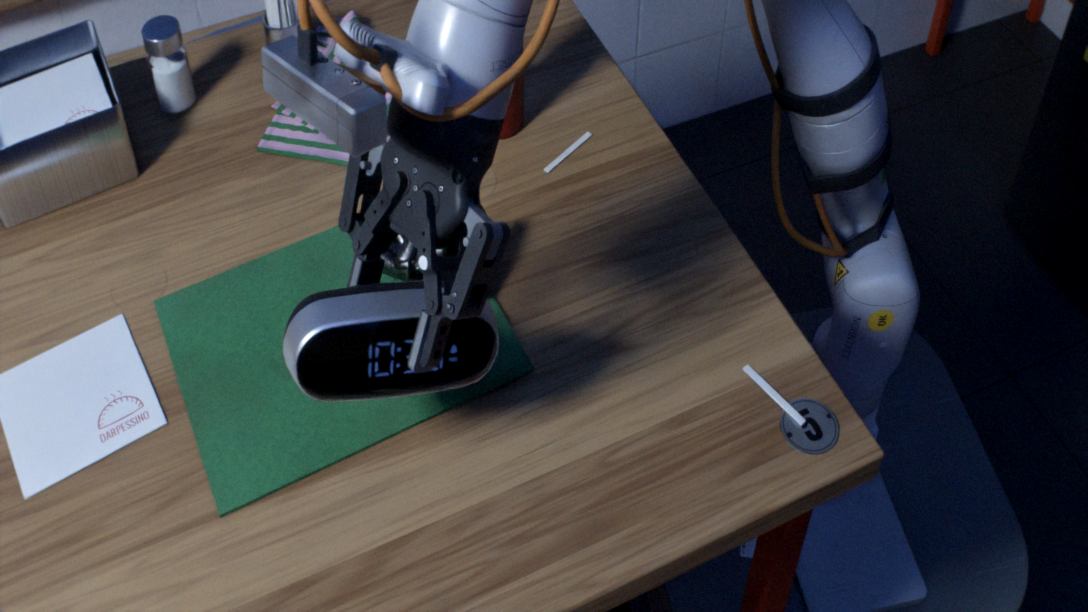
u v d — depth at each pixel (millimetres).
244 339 908
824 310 1541
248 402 869
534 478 831
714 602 1268
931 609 1260
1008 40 2448
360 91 603
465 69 667
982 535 1320
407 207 724
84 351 901
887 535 1309
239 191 1022
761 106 2297
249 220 998
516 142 1064
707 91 2241
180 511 811
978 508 1343
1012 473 1742
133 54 1642
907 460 1387
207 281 947
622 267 964
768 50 2245
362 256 759
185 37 1667
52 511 810
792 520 912
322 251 969
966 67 2385
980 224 2087
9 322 923
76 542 794
